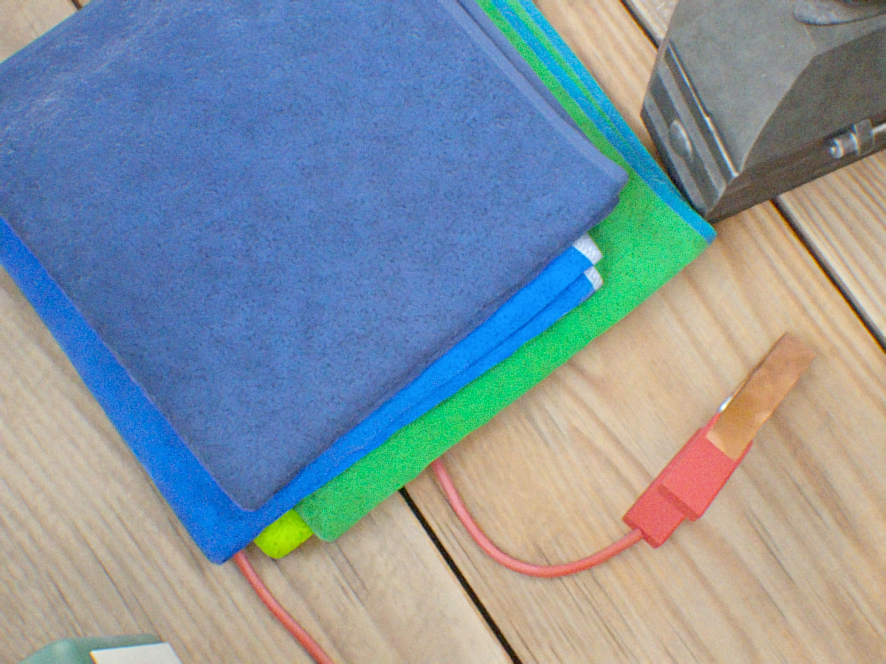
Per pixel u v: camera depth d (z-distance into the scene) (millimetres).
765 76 379
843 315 444
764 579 428
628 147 443
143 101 425
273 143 421
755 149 384
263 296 409
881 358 442
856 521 432
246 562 424
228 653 422
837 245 449
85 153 422
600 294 428
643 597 426
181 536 429
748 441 412
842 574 428
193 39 432
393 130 422
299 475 410
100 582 426
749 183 413
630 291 427
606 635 424
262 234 413
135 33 439
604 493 433
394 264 414
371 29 428
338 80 425
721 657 423
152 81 428
